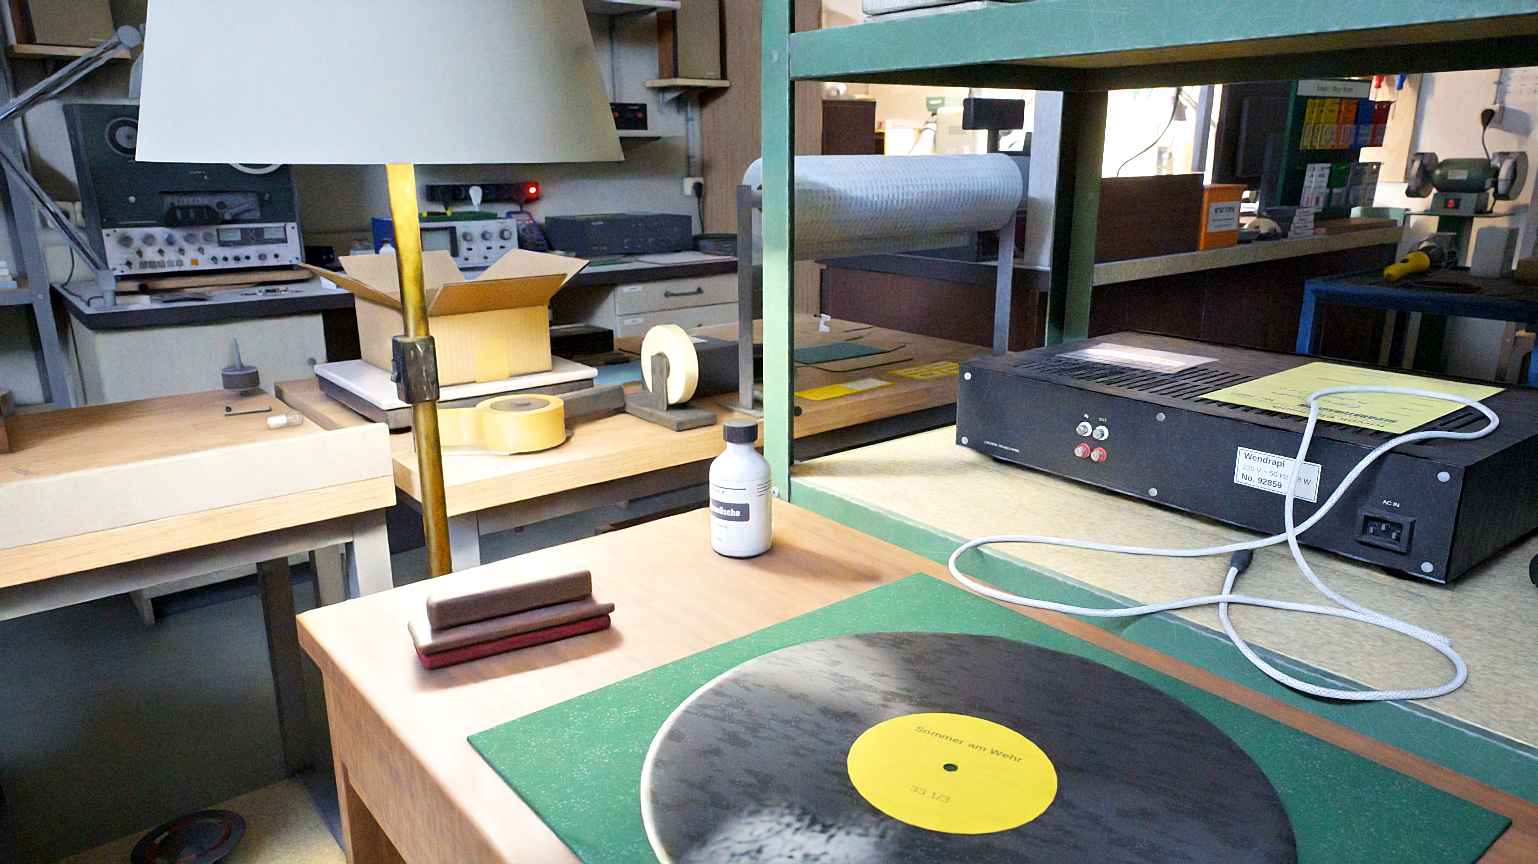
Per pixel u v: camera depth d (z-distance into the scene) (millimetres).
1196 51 923
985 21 698
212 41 714
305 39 703
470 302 1395
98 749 2122
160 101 743
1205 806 479
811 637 645
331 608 696
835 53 812
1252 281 2413
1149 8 608
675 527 839
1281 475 762
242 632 2619
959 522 837
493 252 3235
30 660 2490
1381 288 2216
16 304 2624
